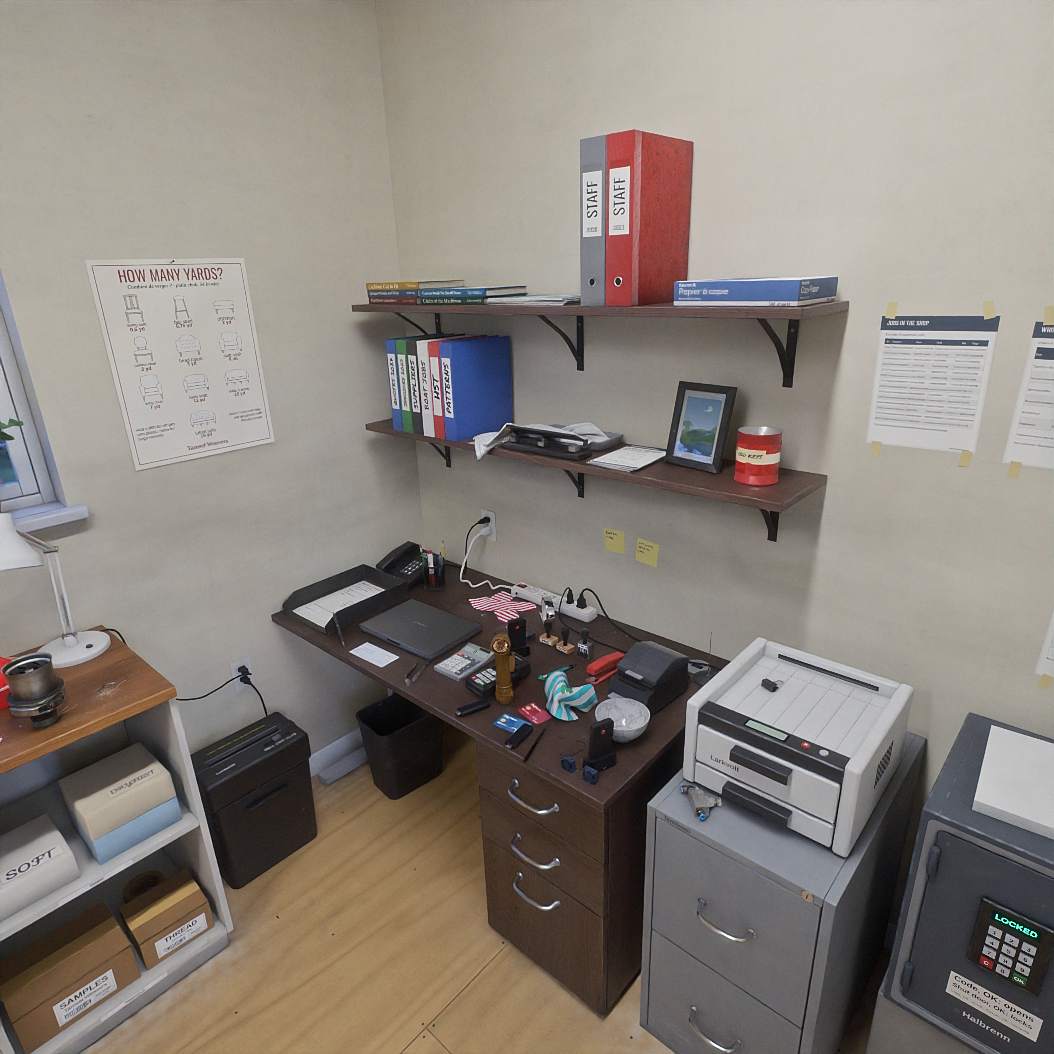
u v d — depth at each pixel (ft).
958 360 4.641
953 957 4.457
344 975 6.232
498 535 8.295
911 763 5.208
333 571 8.336
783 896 4.325
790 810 4.533
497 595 7.984
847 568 5.557
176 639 7.065
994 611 4.931
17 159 5.321
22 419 5.946
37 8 5.221
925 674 5.382
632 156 4.861
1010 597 4.838
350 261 7.626
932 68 4.296
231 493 7.172
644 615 7.122
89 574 6.325
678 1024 5.383
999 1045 4.418
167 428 6.548
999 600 4.890
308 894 7.066
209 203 6.417
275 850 7.369
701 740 4.873
